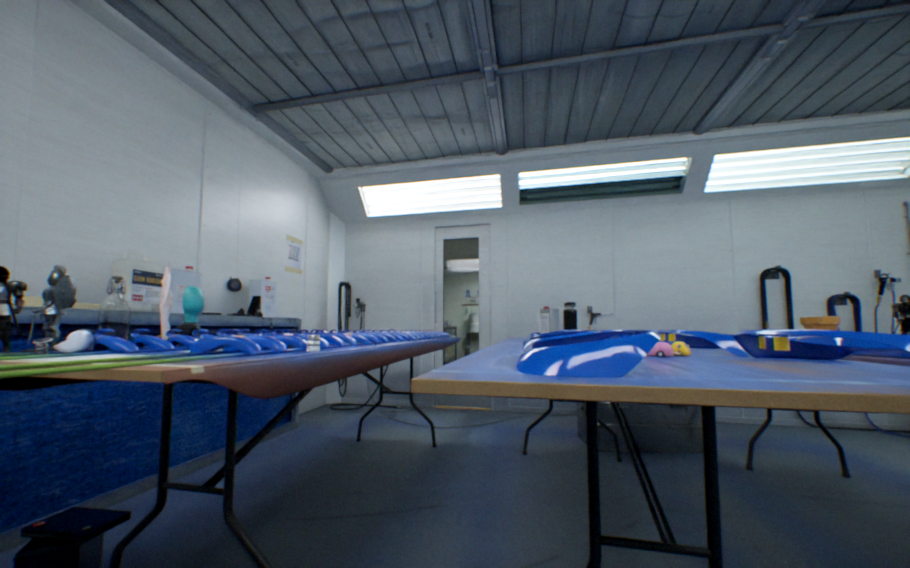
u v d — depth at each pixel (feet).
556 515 5.154
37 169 5.349
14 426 4.508
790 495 5.792
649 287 11.079
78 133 5.844
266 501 5.556
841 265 10.040
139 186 6.752
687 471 6.766
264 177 9.968
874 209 9.962
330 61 7.255
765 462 7.234
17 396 4.538
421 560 4.144
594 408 2.582
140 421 5.965
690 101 8.468
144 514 5.160
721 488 6.043
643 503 5.515
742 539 4.572
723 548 4.383
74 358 2.462
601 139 10.250
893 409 1.136
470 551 4.314
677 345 2.839
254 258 9.564
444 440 8.628
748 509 5.337
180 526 4.848
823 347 2.459
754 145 9.810
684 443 7.805
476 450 7.919
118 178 6.407
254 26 6.439
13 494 4.491
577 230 11.666
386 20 6.289
